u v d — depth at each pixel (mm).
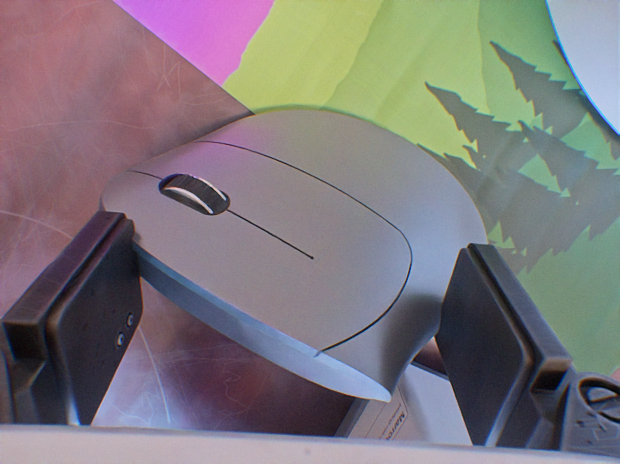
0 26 137
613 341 172
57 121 145
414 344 106
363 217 119
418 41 142
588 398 73
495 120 149
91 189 151
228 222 109
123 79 143
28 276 158
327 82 144
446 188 140
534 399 78
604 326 171
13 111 144
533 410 77
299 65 143
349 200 121
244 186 117
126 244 100
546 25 142
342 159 129
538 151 153
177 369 169
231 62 142
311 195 119
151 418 174
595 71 129
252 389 173
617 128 142
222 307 95
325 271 105
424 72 145
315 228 112
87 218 154
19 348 72
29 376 70
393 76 145
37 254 156
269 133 131
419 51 143
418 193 132
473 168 153
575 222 160
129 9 137
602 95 134
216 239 105
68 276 80
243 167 121
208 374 170
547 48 144
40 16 137
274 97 145
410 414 129
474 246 106
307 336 92
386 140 139
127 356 167
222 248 104
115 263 95
